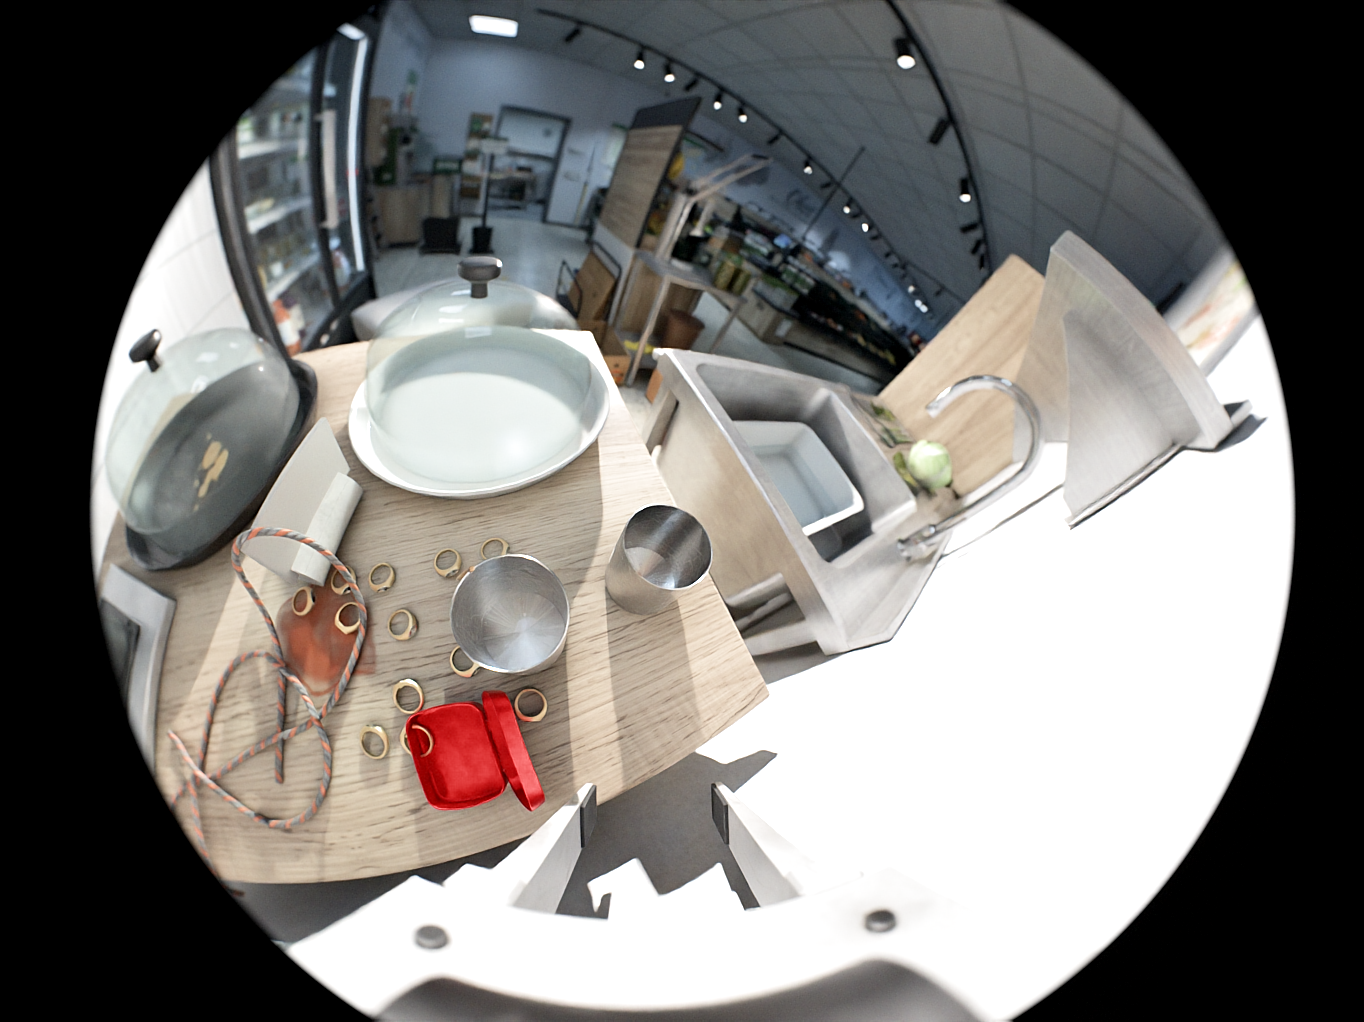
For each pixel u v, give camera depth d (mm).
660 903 73
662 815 158
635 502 250
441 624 139
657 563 226
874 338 5079
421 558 151
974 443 900
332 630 98
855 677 252
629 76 1814
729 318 1689
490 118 1716
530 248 2824
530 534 196
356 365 183
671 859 106
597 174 3427
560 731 138
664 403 595
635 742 152
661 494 266
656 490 266
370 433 162
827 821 96
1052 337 193
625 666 177
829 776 132
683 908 68
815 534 867
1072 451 161
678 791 188
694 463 595
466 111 1420
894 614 312
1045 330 198
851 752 144
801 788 134
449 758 102
